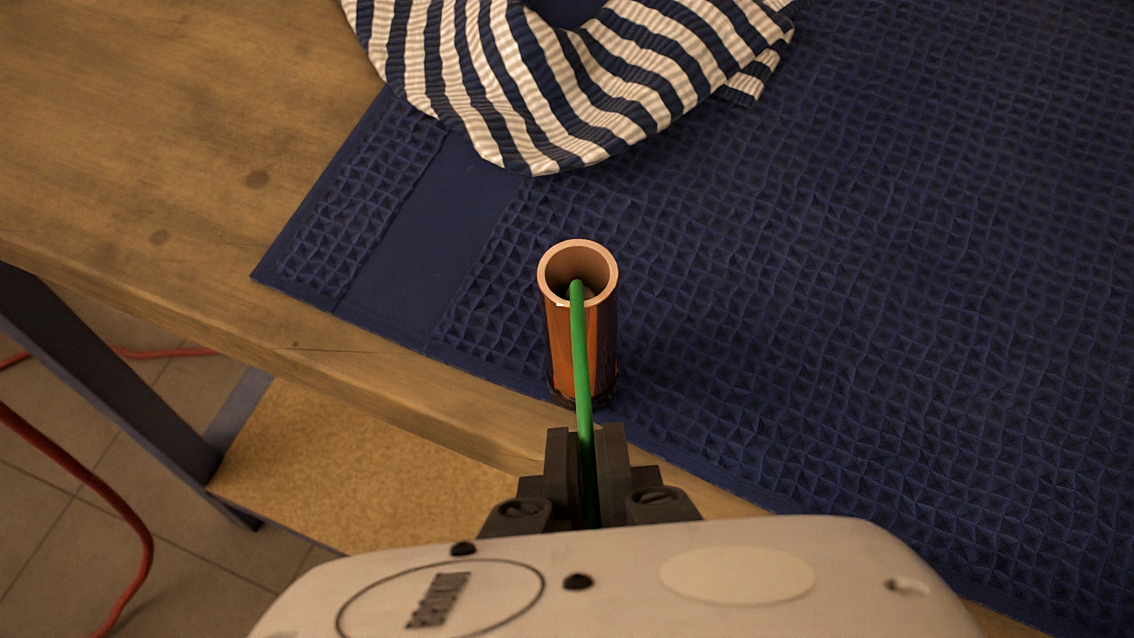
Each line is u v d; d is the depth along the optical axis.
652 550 0.138
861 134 0.409
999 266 0.374
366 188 0.406
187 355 1.348
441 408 0.359
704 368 0.359
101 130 0.432
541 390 0.357
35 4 0.473
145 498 1.254
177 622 1.175
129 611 1.184
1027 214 0.385
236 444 1.092
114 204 0.412
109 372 0.850
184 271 0.393
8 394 1.337
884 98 0.417
